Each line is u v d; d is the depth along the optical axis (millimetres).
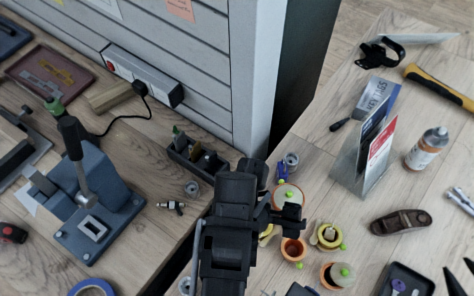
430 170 981
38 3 1208
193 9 746
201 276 475
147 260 958
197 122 1139
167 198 1034
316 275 869
